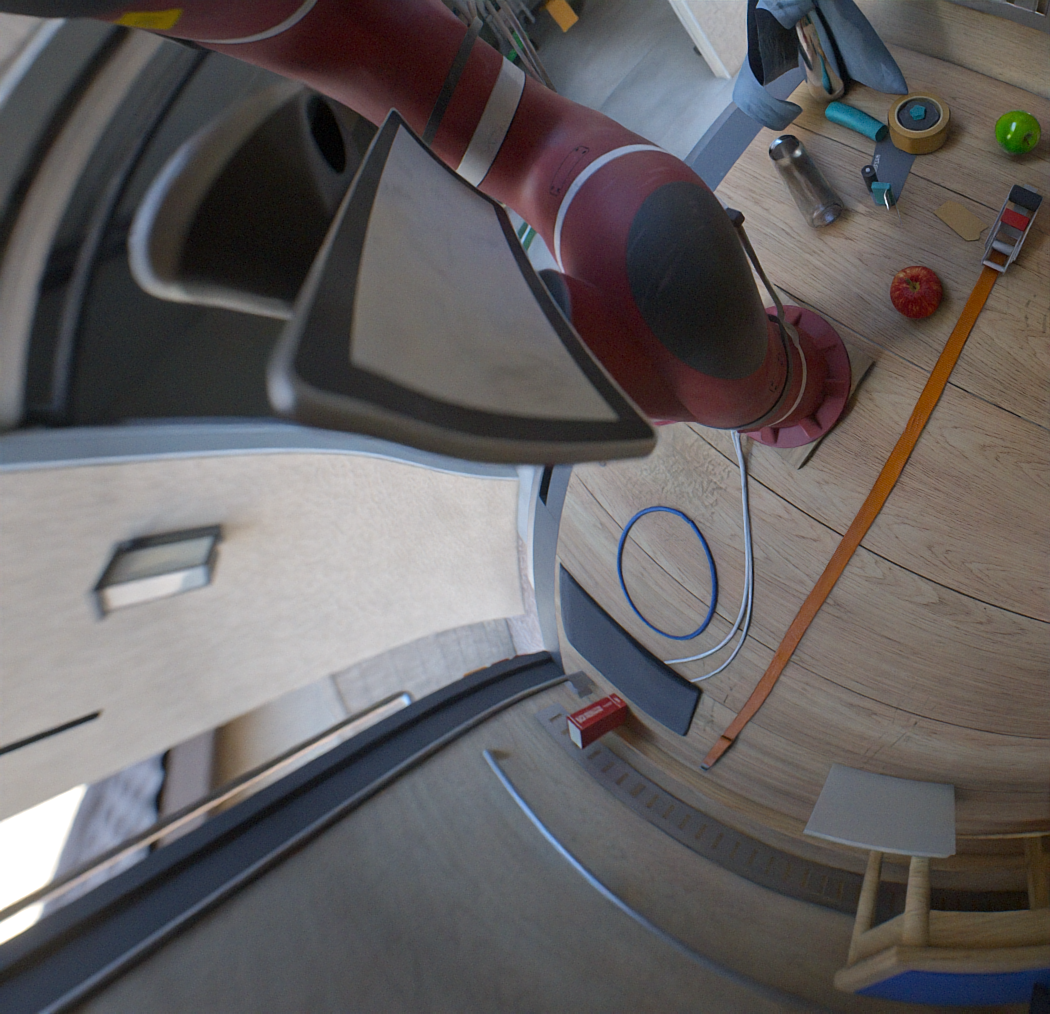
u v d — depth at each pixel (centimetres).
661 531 41.9
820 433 47.3
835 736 28.3
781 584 40.8
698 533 42.2
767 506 45.2
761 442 46.5
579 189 17.9
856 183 62.9
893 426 49.9
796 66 67.9
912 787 19.4
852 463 48.0
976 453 48.7
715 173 64.0
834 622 39.0
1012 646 37.9
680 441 47.7
